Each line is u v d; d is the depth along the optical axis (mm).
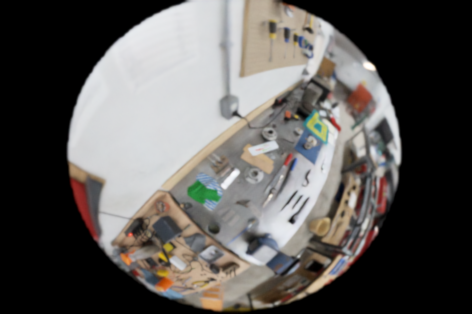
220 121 549
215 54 230
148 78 151
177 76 214
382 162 536
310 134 739
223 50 231
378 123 1366
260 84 553
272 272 774
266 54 332
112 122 138
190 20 75
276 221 488
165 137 340
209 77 296
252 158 646
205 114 427
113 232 219
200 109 385
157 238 384
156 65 140
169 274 250
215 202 530
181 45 137
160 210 437
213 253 393
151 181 405
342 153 1717
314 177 598
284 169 625
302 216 489
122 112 152
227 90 380
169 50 129
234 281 703
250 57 301
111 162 181
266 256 294
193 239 426
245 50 260
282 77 683
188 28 98
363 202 561
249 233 461
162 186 484
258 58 330
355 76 1815
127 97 141
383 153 1382
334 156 1676
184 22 73
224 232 462
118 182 232
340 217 936
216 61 257
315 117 773
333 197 1301
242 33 193
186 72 224
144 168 330
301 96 1024
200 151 580
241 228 475
